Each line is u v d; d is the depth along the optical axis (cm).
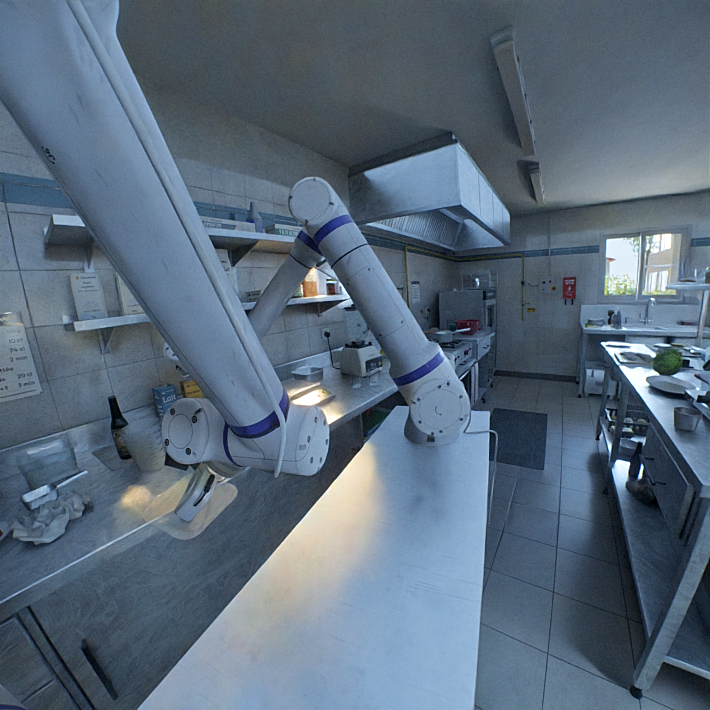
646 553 103.7
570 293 373.8
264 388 30.5
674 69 108.9
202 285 24.3
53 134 14.8
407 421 103.5
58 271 92.5
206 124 130.3
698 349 178.8
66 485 78.4
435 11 88.4
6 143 76.7
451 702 30.1
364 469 85.5
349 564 52.6
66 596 51.7
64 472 82.5
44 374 91.4
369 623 41.0
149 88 107.8
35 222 85.5
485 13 88.9
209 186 136.3
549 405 328.7
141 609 64.0
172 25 84.6
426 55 109.4
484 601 119.3
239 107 134.8
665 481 78.9
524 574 129.6
